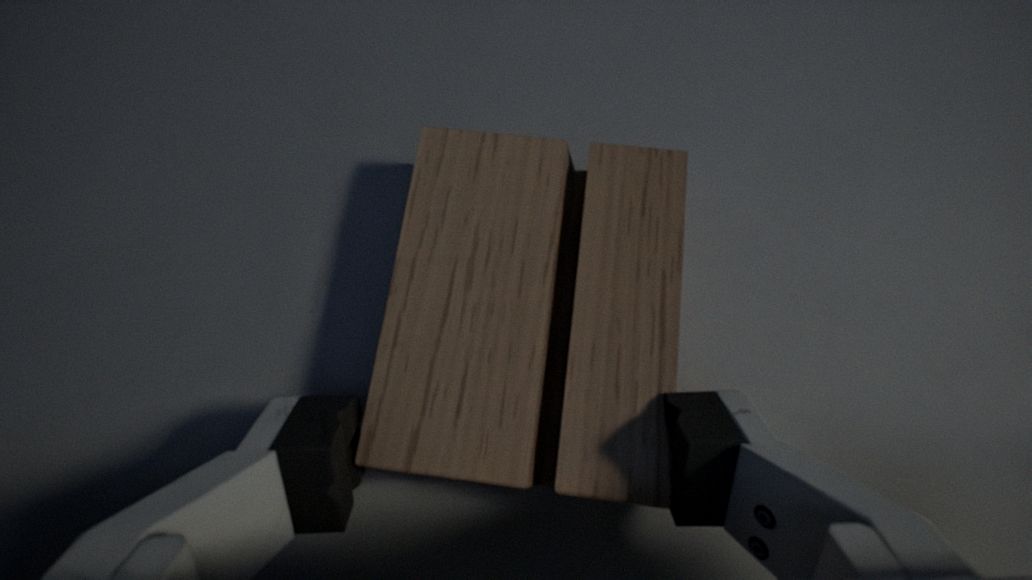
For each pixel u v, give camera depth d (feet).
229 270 0.409
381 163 0.430
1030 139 0.417
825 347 0.379
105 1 0.484
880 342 0.378
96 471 0.372
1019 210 0.402
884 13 0.453
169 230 0.420
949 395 0.367
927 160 0.415
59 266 0.415
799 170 0.416
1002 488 0.350
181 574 0.212
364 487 0.363
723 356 0.379
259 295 0.403
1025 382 0.368
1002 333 0.377
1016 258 0.392
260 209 0.422
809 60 0.443
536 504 0.357
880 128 0.424
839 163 0.417
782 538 0.266
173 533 0.231
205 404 0.382
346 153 0.433
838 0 0.458
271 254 0.412
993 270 0.390
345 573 0.349
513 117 0.437
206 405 0.382
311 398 0.314
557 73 0.447
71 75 0.463
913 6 0.454
